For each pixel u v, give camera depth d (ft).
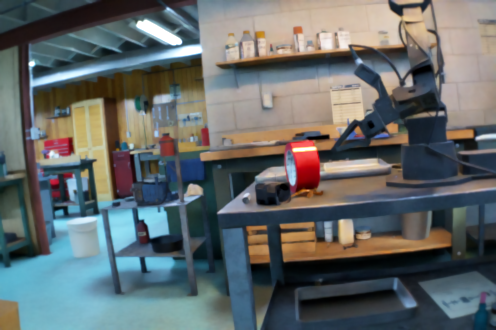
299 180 2.871
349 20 9.147
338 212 2.413
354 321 3.175
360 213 2.392
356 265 9.306
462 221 7.397
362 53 9.001
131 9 11.322
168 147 8.353
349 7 9.115
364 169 3.458
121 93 25.902
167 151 8.349
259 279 9.162
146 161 25.757
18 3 11.149
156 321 7.232
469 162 2.644
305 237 8.302
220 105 9.818
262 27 9.492
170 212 11.185
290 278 4.437
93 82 26.180
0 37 12.218
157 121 25.557
